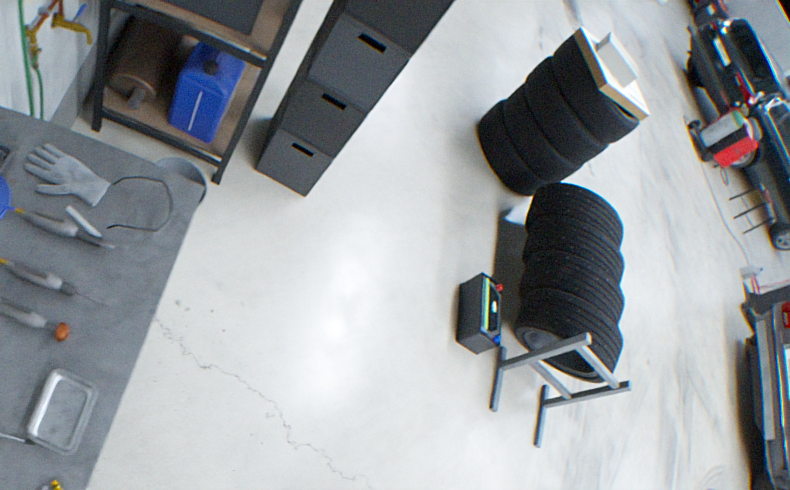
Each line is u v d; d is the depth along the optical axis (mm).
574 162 1656
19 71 1318
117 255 1135
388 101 2134
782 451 1462
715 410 2081
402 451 2025
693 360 2098
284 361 2041
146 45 1833
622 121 1214
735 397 2097
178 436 2020
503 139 1929
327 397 2035
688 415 2070
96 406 1116
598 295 1486
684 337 2106
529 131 1735
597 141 1430
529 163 1860
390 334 2055
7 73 1254
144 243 1138
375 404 2036
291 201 2084
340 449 2023
